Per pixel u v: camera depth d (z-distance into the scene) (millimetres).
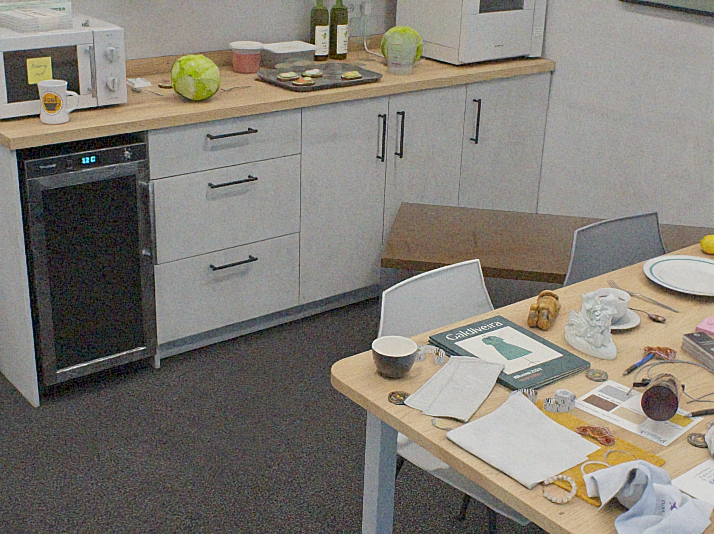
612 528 1693
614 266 2955
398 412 2011
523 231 3834
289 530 2865
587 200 4442
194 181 3521
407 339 2164
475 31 4159
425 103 4056
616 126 4239
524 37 4341
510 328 2340
